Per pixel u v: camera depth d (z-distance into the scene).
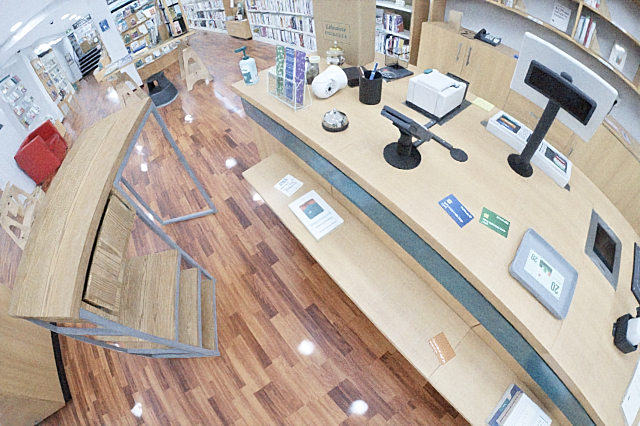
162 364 1.189
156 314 0.905
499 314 0.458
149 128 2.688
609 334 0.273
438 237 0.506
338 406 1.030
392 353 1.153
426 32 1.630
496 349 0.529
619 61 0.529
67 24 3.815
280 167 1.022
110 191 0.686
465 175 0.594
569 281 0.382
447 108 0.697
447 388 0.515
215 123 2.475
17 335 0.802
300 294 1.393
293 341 1.246
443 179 0.593
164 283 0.985
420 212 0.546
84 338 0.744
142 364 1.183
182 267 1.554
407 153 0.619
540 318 0.363
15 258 1.783
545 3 0.819
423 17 1.767
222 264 1.544
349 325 1.266
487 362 0.530
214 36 5.032
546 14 0.878
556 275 0.397
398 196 0.577
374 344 1.193
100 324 0.503
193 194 1.917
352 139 0.705
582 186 0.527
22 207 1.894
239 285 1.454
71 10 2.651
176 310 0.941
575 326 0.325
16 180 2.001
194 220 1.767
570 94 0.322
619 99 0.691
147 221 0.882
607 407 0.168
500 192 0.552
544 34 1.009
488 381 0.498
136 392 1.075
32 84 2.835
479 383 0.501
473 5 1.349
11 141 1.982
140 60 3.709
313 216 0.850
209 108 2.696
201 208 1.824
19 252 1.831
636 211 0.738
